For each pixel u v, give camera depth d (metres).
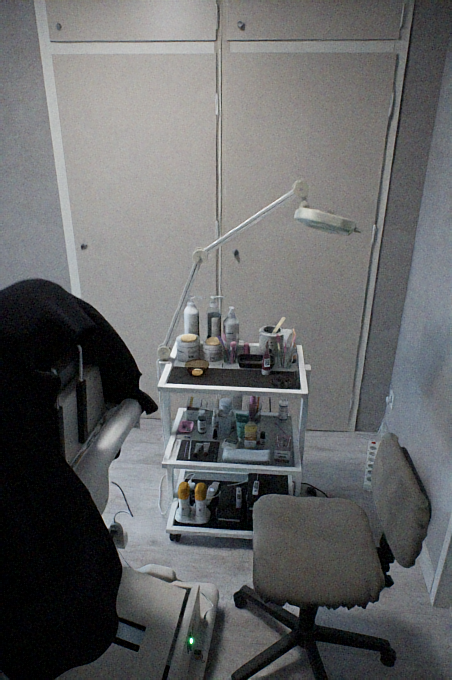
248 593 1.914
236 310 2.756
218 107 2.359
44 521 0.899
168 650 1.507
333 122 2.324
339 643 1.747
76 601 0.952
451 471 1.879
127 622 1.629
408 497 1.331
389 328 2.761
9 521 0.941
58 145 2.528
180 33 2.249
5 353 0.908
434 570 2.008
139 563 2.153
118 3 2.226
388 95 2.262
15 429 0.884
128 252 2.711
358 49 2.213
